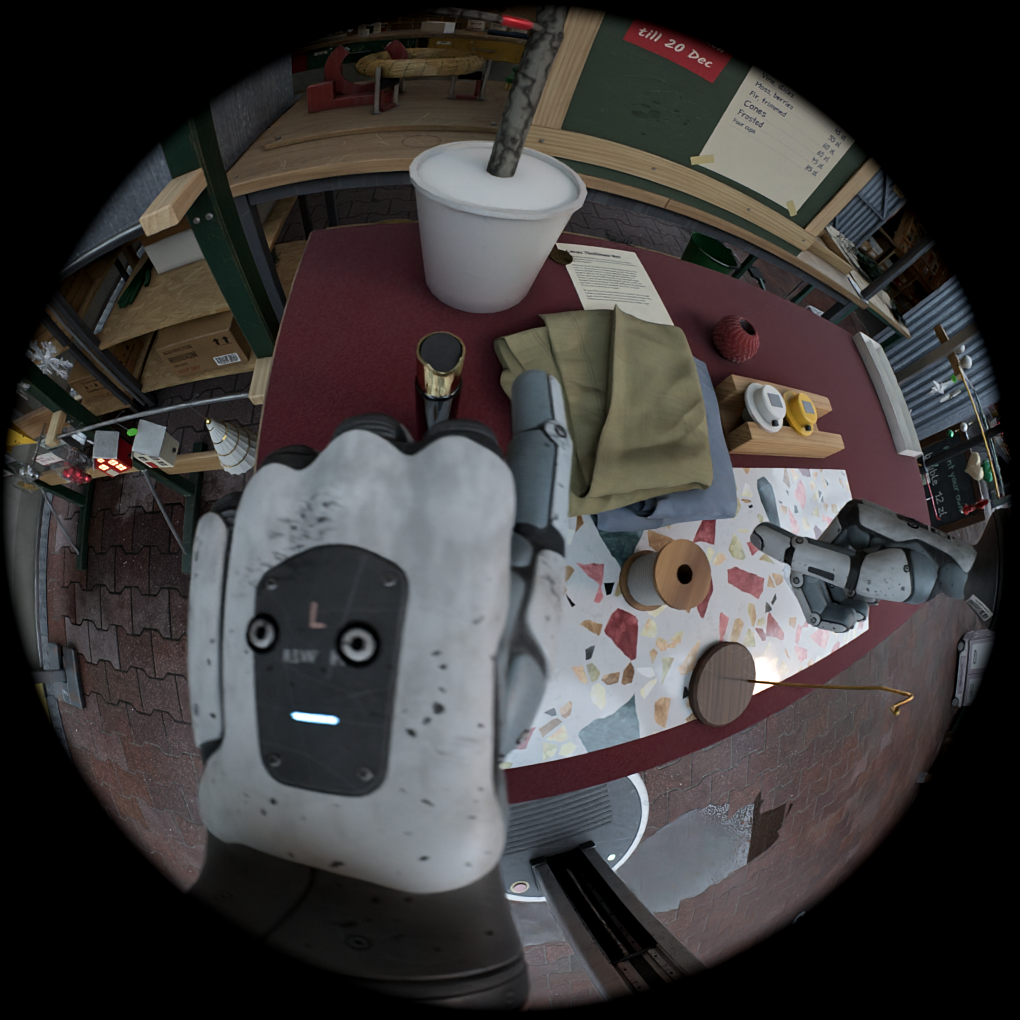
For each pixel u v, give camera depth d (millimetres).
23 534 548
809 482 422
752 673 325
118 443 481
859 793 1145
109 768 611
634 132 411
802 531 398
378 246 385
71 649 677
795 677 349
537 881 644
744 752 1110
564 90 334
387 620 57
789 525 395
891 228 2082
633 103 349
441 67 391
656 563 279
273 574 61
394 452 75
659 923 359
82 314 526
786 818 1053
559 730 293
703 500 336
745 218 562
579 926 411
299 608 58
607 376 355
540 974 697
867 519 131
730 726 320
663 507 325
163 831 608
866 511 134
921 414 1859
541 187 260
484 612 60
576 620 319
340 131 446
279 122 467
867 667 1336
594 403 345
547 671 71
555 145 449
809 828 1049
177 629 872
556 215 248
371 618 57
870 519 130
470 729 50
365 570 61
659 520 349
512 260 299
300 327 340
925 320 1547
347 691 51
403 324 361
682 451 327
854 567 129
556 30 108
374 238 388
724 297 485
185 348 830
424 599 59
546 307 400
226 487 1017
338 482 69
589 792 760
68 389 778
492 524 69
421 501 69
